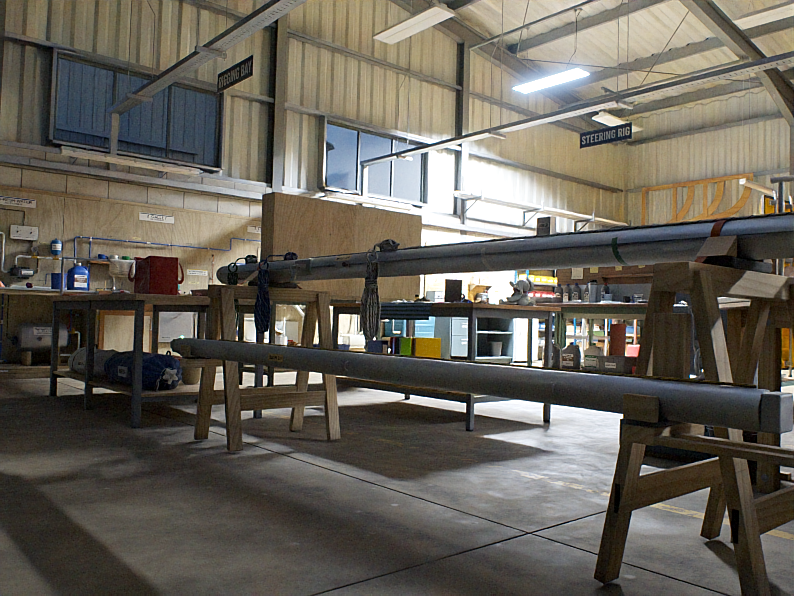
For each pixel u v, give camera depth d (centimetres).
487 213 1229.3
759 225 178.0
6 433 377.0
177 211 828.3
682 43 1169.1
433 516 240.8
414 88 1113.6
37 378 684.4
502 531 225.4
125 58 813.3
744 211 1307.5
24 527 215.1
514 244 240.9
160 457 326.6
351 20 1031.6
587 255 217.5
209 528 220.2
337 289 658.9
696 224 193.9
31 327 693.0
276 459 329.8
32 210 724.5
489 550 206.3
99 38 793.9
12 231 708.8
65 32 772.3
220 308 352.8
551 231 236.2
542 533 224.3
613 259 212.2
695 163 1384.4
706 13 1009.4
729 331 349.3
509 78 1271.5
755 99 1301.6
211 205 864.0
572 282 781.0
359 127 1032.2
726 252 176.9
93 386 480.8
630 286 725.2
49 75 755.9
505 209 1261.2
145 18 829.0
